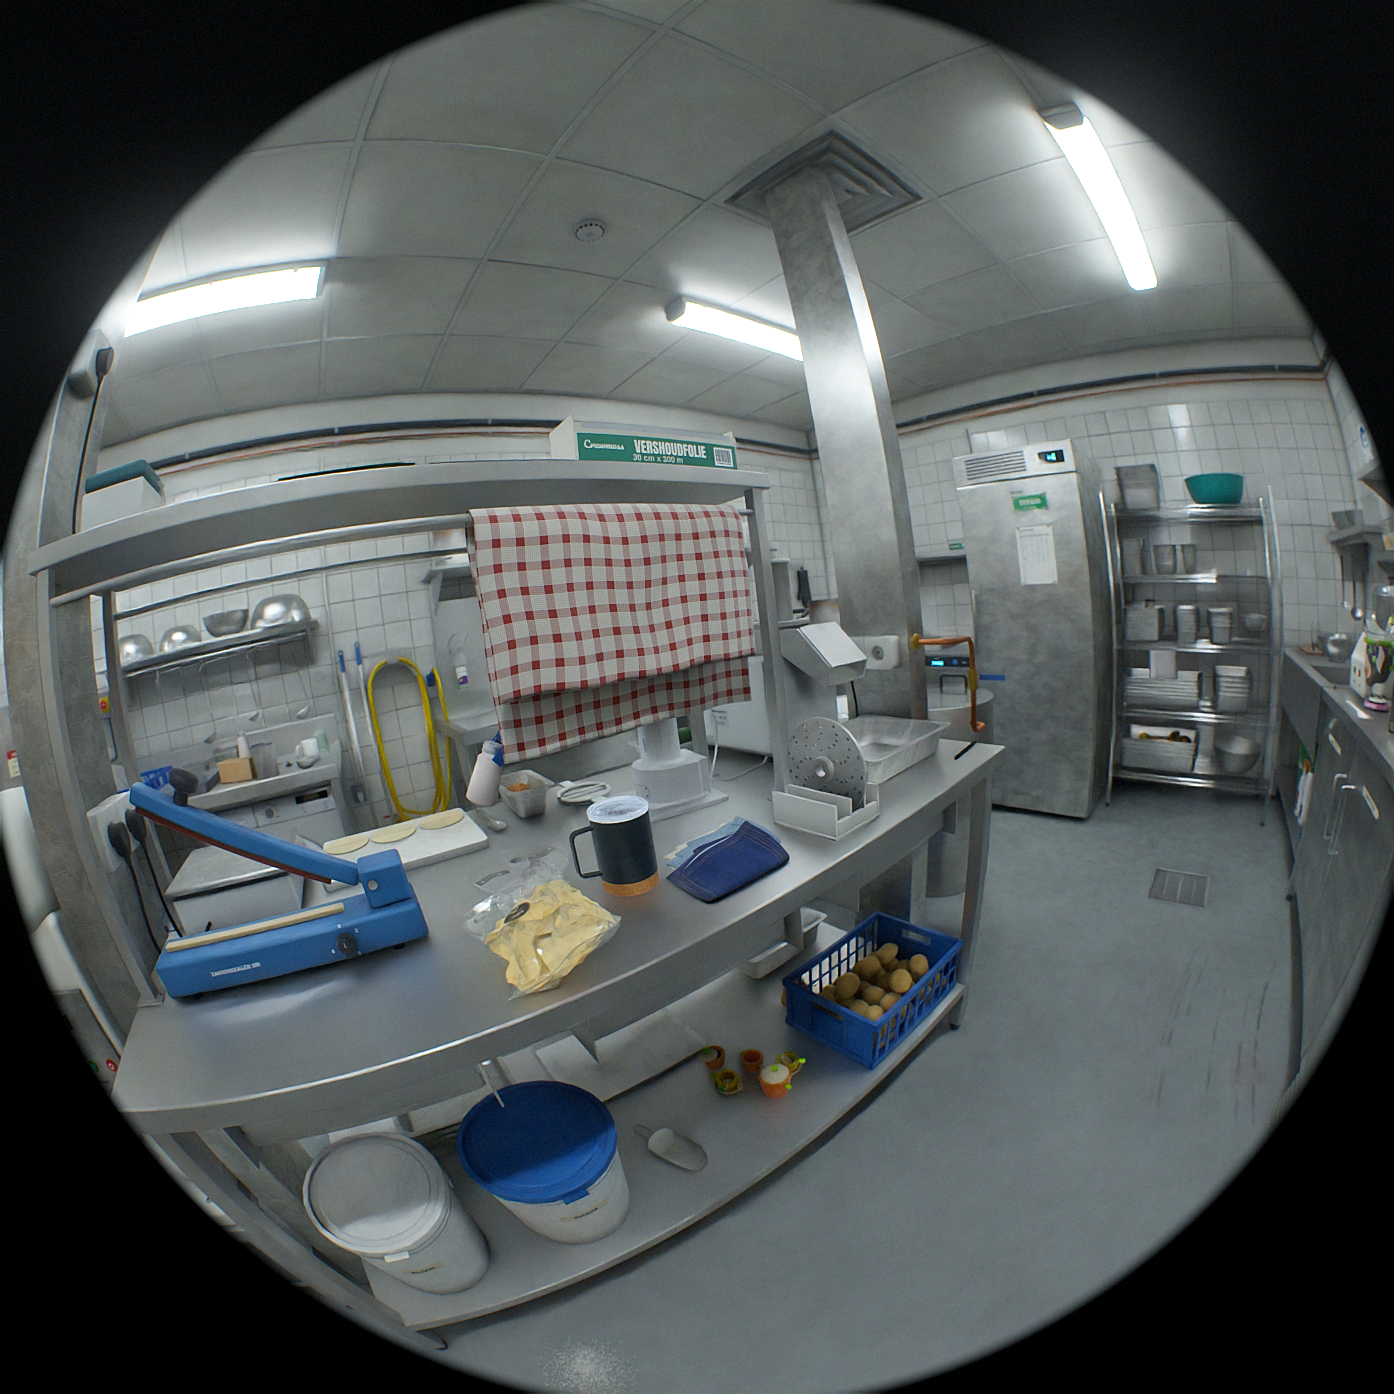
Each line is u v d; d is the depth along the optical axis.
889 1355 0.341
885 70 0.597
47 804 0.277
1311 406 1.122
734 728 1.366
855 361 1.236
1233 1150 0.403
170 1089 0.225
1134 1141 0.638
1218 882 1.447
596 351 2.439
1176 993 1.042
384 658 2.465
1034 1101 0.922
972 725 1.367
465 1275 0.450
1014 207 1.130
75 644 0.377
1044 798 2.525
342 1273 0.440
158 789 1.407
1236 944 1.076
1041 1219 0.561
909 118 0.791
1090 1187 0.580
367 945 0.559
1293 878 1.076
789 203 1.196
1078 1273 0.364
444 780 2.702
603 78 0.650
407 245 1.181
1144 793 2.478
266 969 0.464
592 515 0.749
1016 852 2.274
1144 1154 0.582
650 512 0.809
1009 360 2.594
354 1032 0.415
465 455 2.632
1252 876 1.355
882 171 1.164
